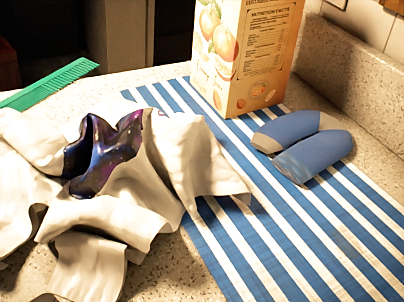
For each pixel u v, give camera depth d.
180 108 0.500
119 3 1.738
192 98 0.519
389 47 0.456
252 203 0.379
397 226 0.364
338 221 0.366
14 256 0.323
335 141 0.440
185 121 0.363
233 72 0.452
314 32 0.537
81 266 0.307
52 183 0.343
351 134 0.476
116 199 0.303
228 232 0.350
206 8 0.471
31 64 2.222
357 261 0.333
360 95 0.481
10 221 0.344
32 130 0.353
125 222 0.289
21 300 0.294
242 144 0.449
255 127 0.475
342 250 0.341
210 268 0.321
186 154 0.346
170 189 0.370
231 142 0.451
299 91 0.549
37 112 0.482
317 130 0.458
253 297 0.303
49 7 2.151
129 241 0.291
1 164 0.373
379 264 0.331
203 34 0.490
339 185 0.403
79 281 0.303
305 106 0.520
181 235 0.348
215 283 0.313
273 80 0.489
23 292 0.299
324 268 0.326
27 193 0.327
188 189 0.343
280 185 0.400
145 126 0.360
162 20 2.084
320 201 0.385
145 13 1.793
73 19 2.233
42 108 0.489
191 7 2.112
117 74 0.563
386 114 0.450
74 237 0.303
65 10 2.193
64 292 0.298
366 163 0.435
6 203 0.356
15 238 0.325
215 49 0.471
